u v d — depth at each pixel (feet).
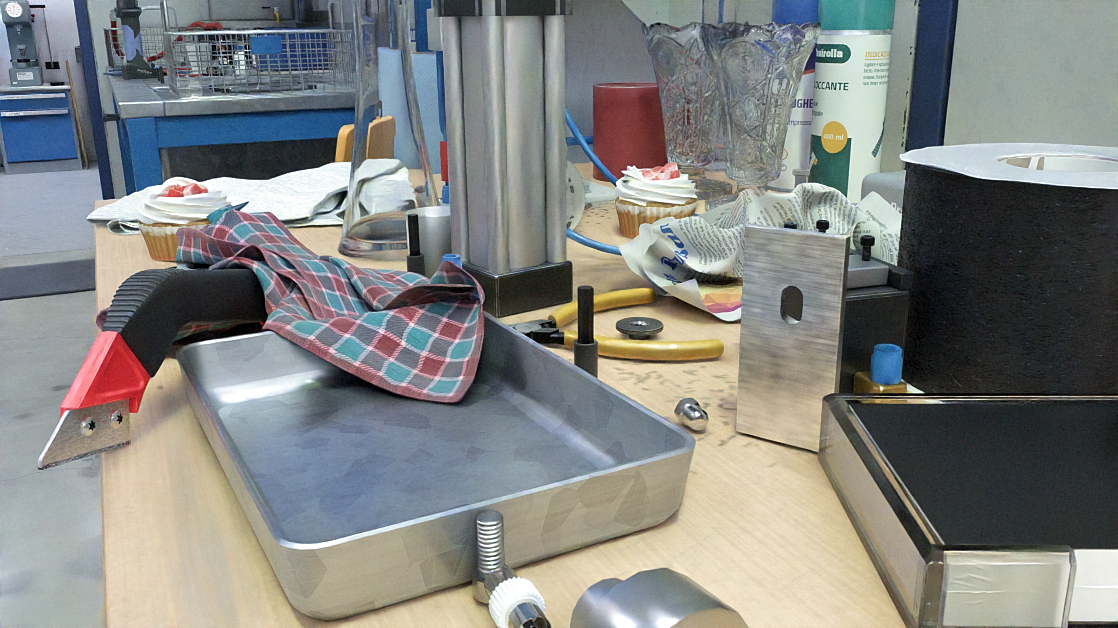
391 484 1.161
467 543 0.938
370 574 0.895
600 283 2.068
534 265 1.871
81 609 5.953
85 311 12.111
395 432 1.308
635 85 3.387
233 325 1.698
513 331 1.440
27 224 17.374
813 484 1.171
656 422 1.123
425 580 0.930
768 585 0.965
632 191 2.438
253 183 3.217
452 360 1.474
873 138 2.813
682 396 1.447
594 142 3.361
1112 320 1.260
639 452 1.154
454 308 1.559
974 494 0.946
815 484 1.171
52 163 23.452
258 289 1.583
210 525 1.091
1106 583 0.859
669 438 1.102
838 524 1.079
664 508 1.055
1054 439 1.067
